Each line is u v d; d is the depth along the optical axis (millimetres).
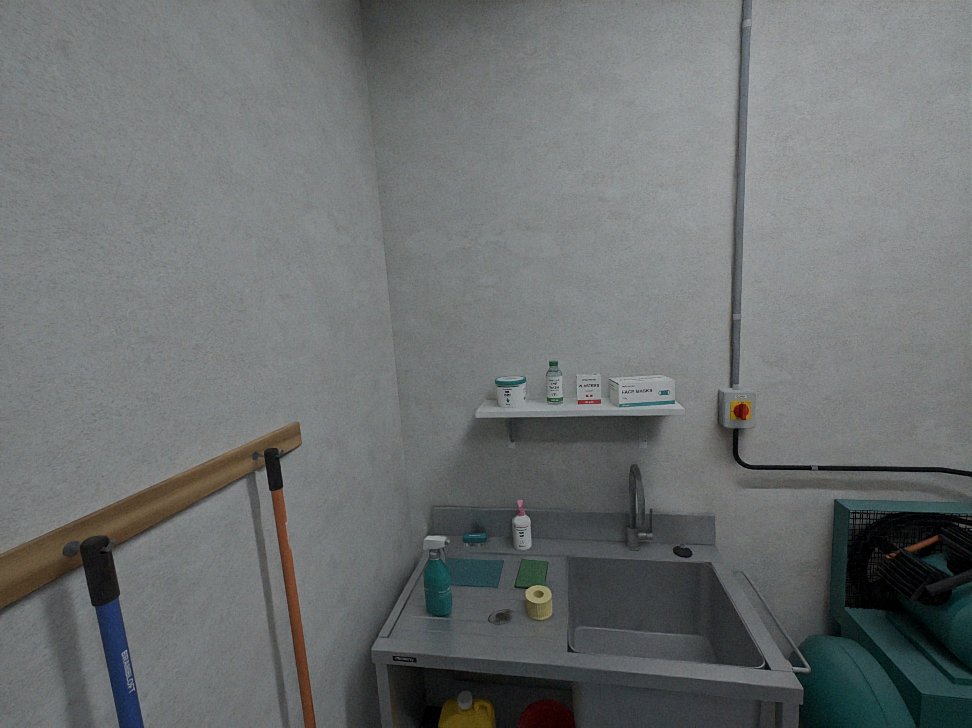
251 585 909
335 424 1250
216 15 875
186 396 770
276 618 982
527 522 1604
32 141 566
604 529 1637
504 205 1536
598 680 1092
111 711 637
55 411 577
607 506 1648
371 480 1463
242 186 923
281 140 1057
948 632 1176
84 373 612
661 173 1437
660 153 1428
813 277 1412
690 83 1383
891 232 1358
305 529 1095
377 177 1595
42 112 578
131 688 599
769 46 1335
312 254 1167
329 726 1178
